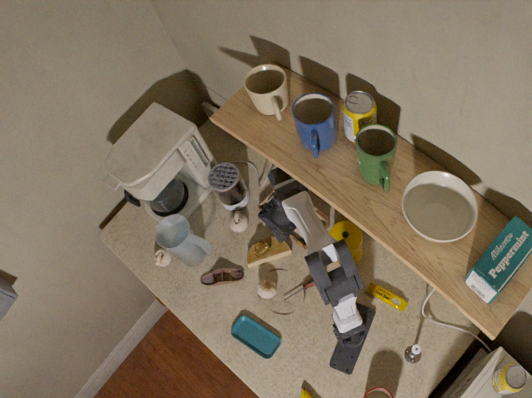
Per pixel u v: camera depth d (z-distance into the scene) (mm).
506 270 722
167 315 2479
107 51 1116
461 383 1293
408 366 1328
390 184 866
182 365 2416
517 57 470
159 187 1305
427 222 834
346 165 890
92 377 2356
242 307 1452
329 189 888
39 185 1293
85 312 1952
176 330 2454
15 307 1571
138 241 1565
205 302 1478
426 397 1304
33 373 1925
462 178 836
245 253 1481
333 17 680
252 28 895
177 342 2442
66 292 1760
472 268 739
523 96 524
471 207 782
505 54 482
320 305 1407
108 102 1269
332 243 963
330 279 995
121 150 1271
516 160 657
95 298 1944
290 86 948
